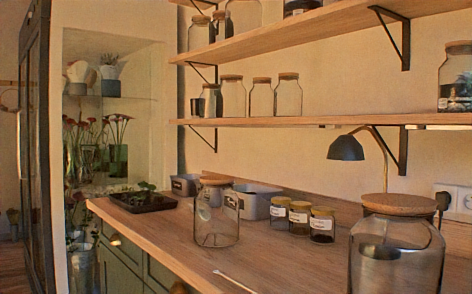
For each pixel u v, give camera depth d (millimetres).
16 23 3588
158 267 1061
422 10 884
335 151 769
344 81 1159
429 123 739
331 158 775
